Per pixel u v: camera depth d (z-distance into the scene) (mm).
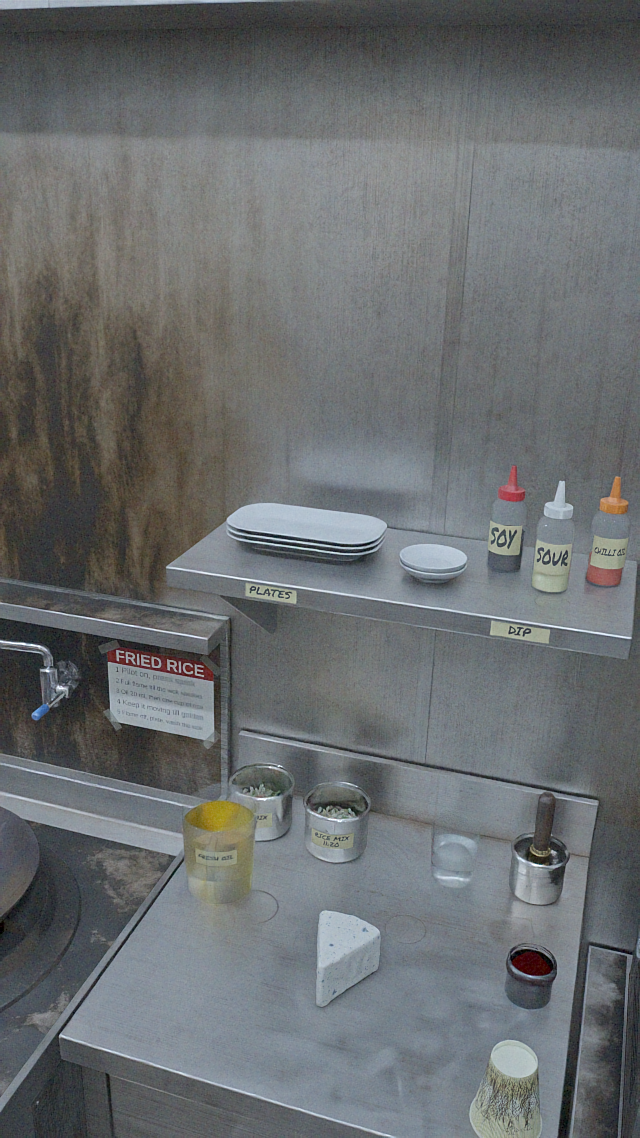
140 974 1303
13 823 1540
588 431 1354
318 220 1370
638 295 1276
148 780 1786
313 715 1651
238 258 1423
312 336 1429
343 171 1337
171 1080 1167
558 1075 1172
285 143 1348
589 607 1229
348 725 1636
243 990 1283
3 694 1823
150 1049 1190
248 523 1409
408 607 1225
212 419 1523
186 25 1302
